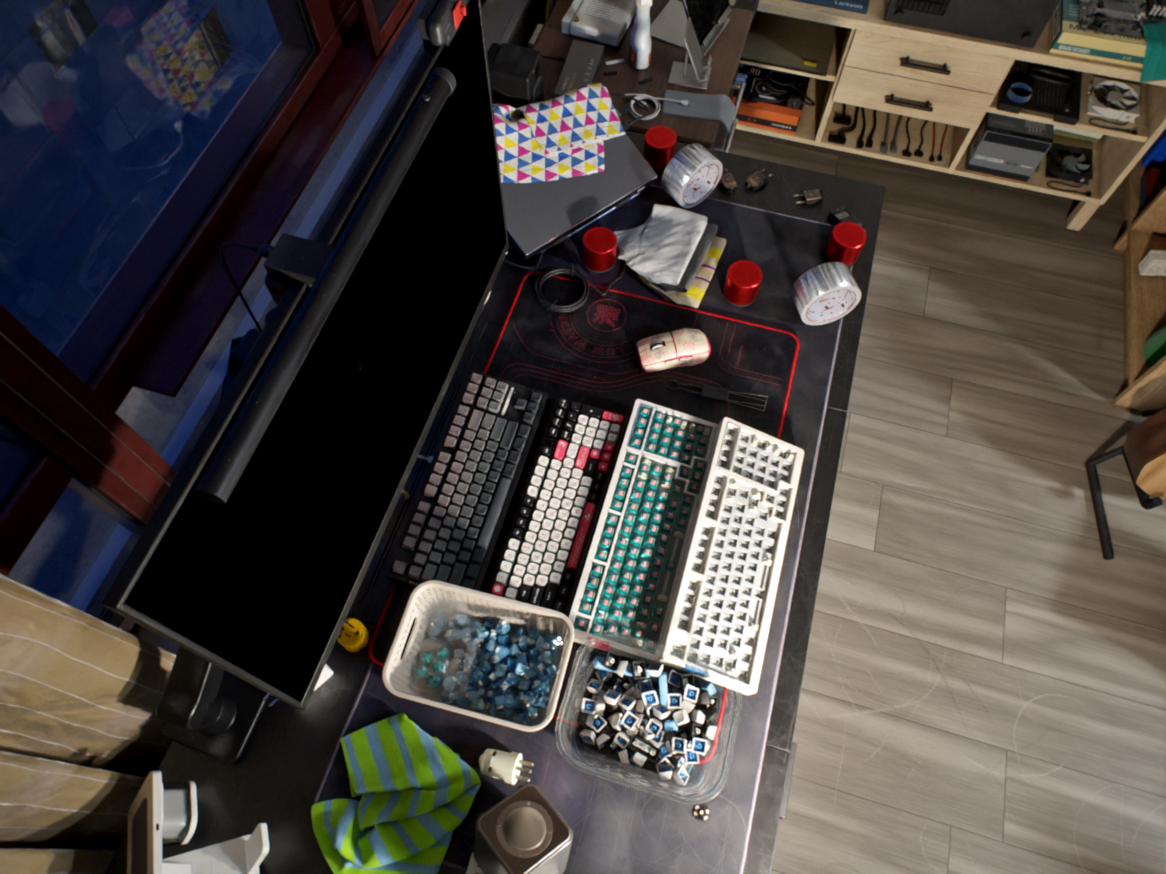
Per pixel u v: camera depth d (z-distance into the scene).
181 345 1.125
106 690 0.974
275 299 0.696
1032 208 2.528
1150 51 1.942
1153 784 1.764
